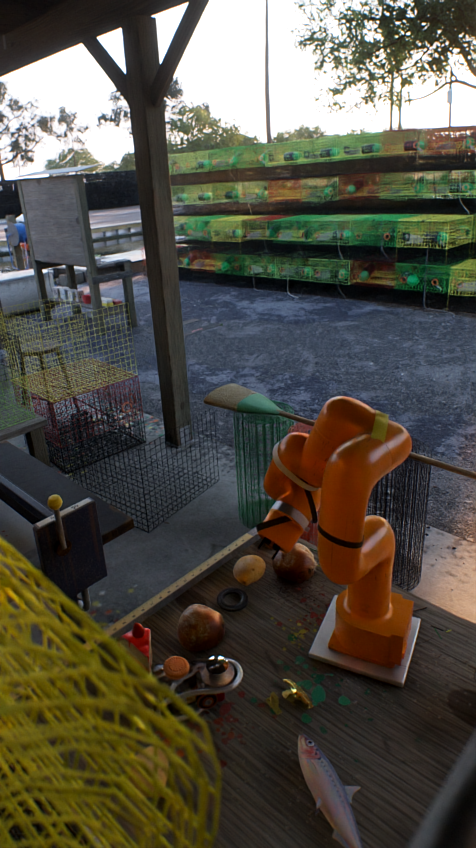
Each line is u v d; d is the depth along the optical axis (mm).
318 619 1207
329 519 921
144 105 2964
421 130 7287
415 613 1203
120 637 1202
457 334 5639
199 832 297
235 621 1220
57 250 6752
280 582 1323
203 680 1005
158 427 4088
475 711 965
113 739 229
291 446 1067
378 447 893
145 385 4945
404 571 2316
